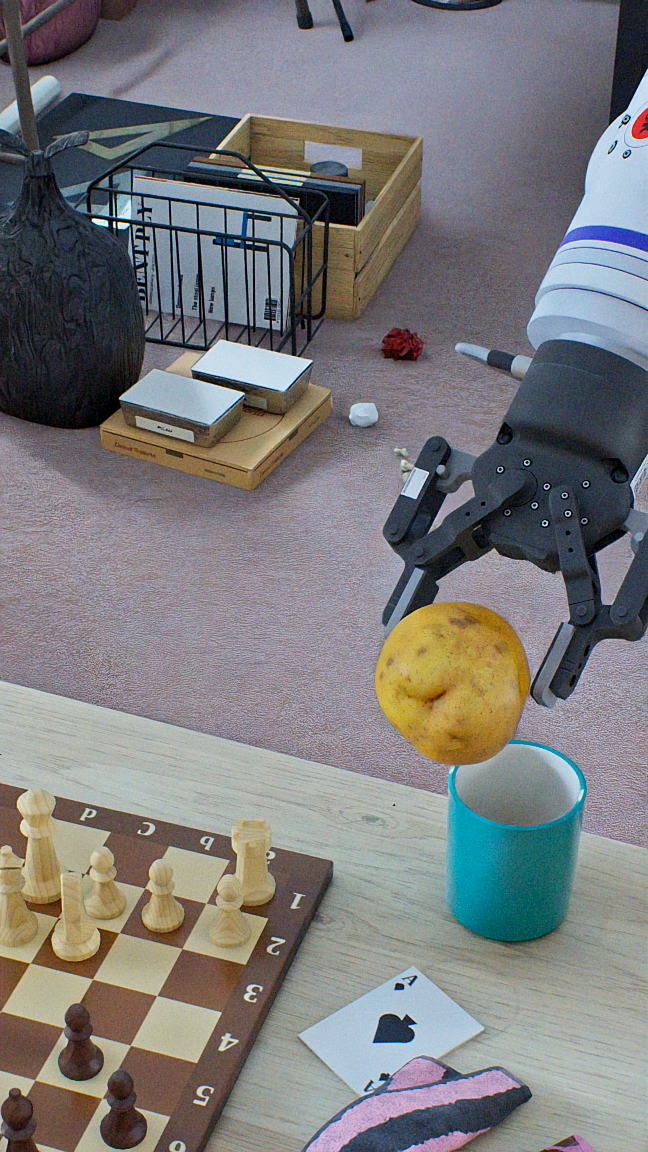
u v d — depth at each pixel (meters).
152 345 3.404
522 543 1.002
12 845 1.306
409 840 1.332
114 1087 1.094
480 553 1.033
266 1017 1.207
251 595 2.833
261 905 1.264
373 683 2.678
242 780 1.378
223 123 4.088
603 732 2.600
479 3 4.714
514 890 1.229
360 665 2.709
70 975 1.215
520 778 1.278
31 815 1.229
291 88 4.303
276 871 1.289
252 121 3.762
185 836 1.314
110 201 3.428
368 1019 1.204
